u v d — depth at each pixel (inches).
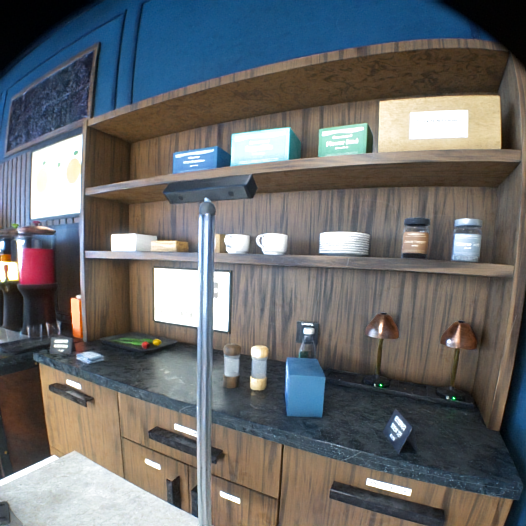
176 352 50.53
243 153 38.34
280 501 29.89
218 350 52.80
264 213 46.63
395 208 38.74
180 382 38.00
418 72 30.86
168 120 47.03
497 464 22.64
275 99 39.91
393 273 39.82
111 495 28.05
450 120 27.68
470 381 37.17
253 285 48.88
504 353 27.14
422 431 28.27
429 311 38.46
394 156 29.49
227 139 47.83
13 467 46.84
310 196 43.31
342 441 26.43
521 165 24.71
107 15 57.71
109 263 56.19
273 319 48.07
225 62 47.00
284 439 27.93
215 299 52.09
